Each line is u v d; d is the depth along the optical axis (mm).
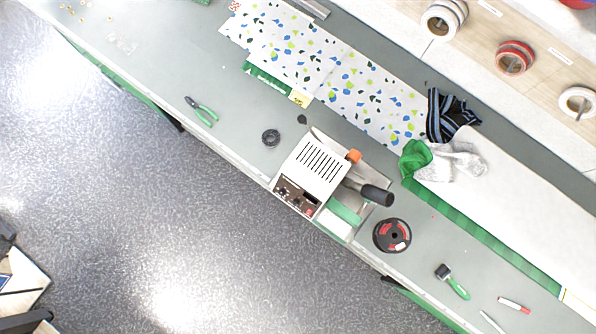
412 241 1524
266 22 1708
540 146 1612
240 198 2433
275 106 1630
